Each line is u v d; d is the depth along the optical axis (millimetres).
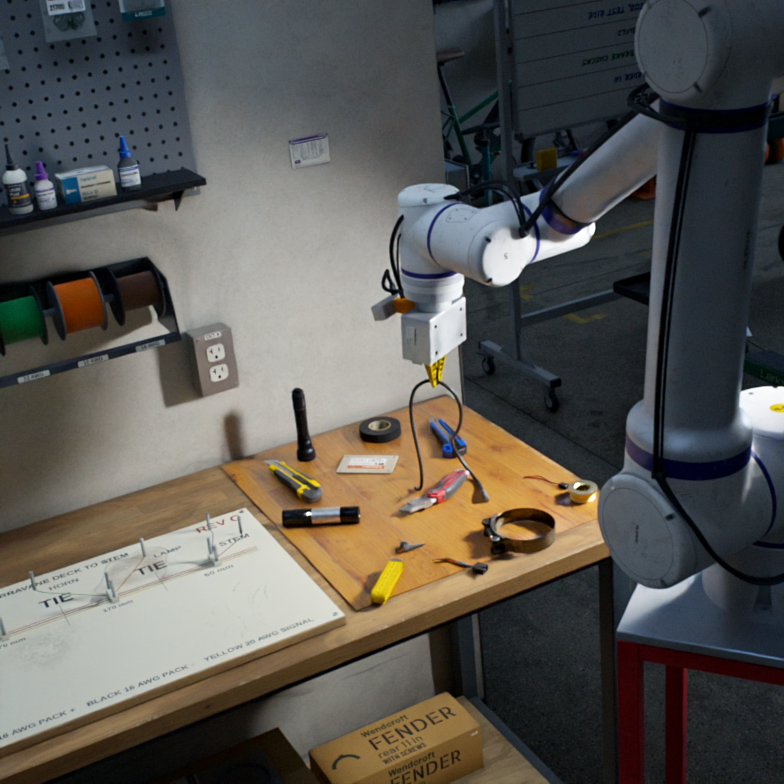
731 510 1514
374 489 2150
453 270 1817
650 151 1584
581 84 4308
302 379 2332
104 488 2209
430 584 1860
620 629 1702
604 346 4967
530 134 4271
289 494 2162
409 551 1949
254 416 2309
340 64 2158
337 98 2176
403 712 2522
